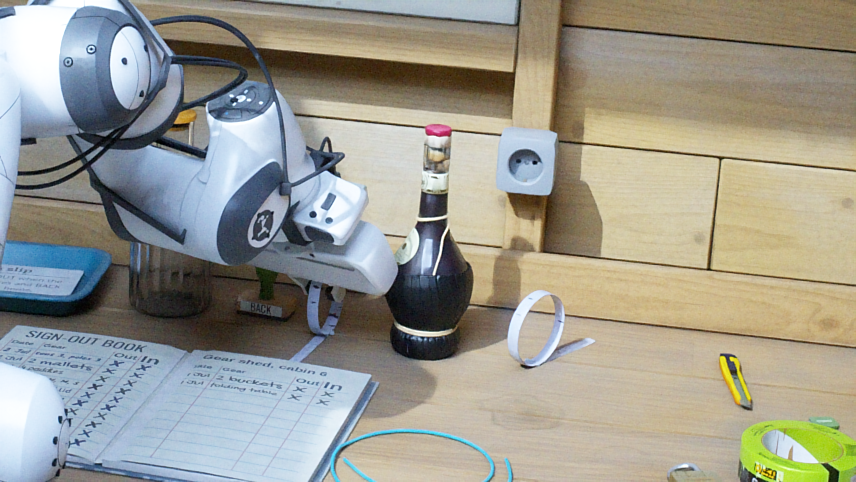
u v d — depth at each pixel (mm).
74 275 2381
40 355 2150
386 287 2164
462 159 2442
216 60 1860
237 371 2130
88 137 1840
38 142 2525
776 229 2401
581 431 2069
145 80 1670
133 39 1659
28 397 1479
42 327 2251
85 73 1625
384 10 2378
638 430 2079
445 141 2175
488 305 2379
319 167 2116
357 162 2464
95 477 1911
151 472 1915
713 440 2066
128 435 1975
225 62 1876
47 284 2349
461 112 2426
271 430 1999
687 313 2342
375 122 2450
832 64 2340
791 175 2381
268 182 2016
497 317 2355
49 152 2526
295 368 2146
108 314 2298
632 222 2428
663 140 2395
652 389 2181
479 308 2379
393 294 2203
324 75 2442
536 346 2277
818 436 2007
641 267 2339
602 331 2331
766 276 2428
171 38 2387
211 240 1995
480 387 2160
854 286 2317
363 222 2155
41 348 2168
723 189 2399
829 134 2361
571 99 2400
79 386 2077
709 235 2416
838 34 2330
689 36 2362
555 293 2362
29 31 1649
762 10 2337
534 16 2310
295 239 2111
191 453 1938
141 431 1984
